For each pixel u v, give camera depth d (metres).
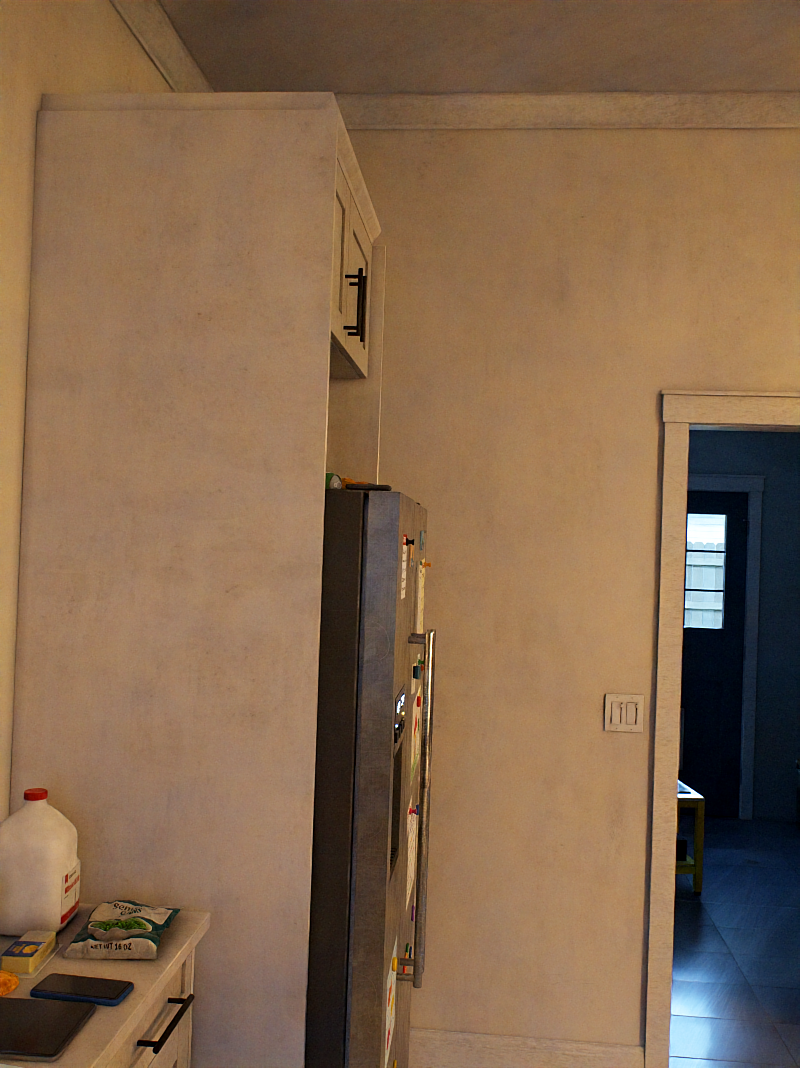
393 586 2.062
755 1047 3.380
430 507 3.175
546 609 3.137
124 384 2.095
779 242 3.090
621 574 3.118
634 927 3.097
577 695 3.124
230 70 3.021
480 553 3.158
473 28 2.726
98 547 2.095
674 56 2.841
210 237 2.084
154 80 2.826
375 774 2.060
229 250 2.079
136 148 2.101
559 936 3.117
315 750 2.058
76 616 2.097
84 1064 1.421
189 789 2.069
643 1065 3.074
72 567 2.099
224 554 2.070
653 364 3.119
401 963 2.472
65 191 2.114
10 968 1.700
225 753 2.063
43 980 1.659
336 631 2.072
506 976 3.130
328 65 2.967
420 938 2.381
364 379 3.001
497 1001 3.132
